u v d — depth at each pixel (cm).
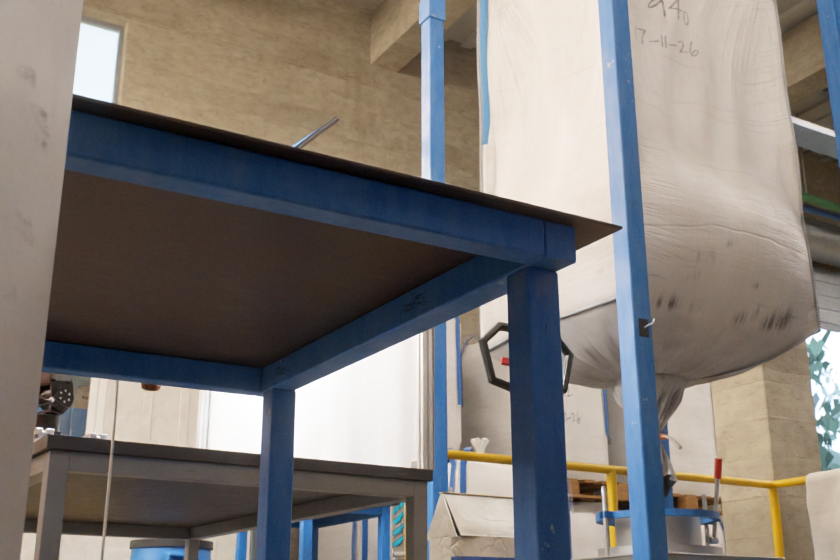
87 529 359.1
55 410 252.2
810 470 583.1
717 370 421.7
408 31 949.2
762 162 441.0
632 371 340.2
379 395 293.1
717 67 453.7
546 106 460.1
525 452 128.1
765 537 565.6
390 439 282.4
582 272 393.9
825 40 455.5
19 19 85.8
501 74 487.3
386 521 443.3
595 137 422.0
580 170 418.0
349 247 142.2
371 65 1005.3
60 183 91.1
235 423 375.9
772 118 452.8
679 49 440.2
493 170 476.5
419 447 263.7
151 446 224.6
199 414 396.1
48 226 88.7
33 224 86.3
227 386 202.1
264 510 194.9
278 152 114.0
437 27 505.2
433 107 490.4
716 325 397.8
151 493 283.5
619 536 408.6
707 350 405.1
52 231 89.3
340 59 988.3
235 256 145.6
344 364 183.7
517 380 132.0
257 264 148.8
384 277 154.4
